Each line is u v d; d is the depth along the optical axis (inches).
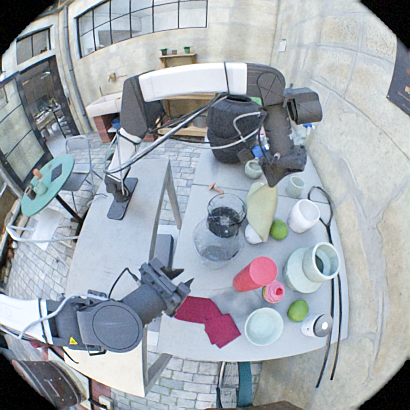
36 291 32.12
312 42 18.44
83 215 55.41
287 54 35.34
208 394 21.94
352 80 12.32
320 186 25.79
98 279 14.50
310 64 23.61
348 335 9.78
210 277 16.51
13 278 29.34
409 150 5.62
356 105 13.76
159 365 14.45
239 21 38.71
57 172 34.06
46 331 2.70
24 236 45.86
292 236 19.63
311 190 24.41
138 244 17.68
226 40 49.94
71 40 31.60
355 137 15.91
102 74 64.22
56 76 49.33
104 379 6.59
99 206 20.66
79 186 44.42
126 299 7.09
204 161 27.97
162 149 85.32
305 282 13.12
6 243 35.72
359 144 15.24
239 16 35.93
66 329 3.69
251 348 11.49
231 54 56.72
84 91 72.15
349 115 16.23
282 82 6.91
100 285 14.11
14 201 44.99
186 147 86.84
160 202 22.61
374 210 12.59
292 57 32.21
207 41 51.44
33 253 42.16
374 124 11.01
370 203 13.44
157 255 38.03
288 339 11.66
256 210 16.20
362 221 14.79
